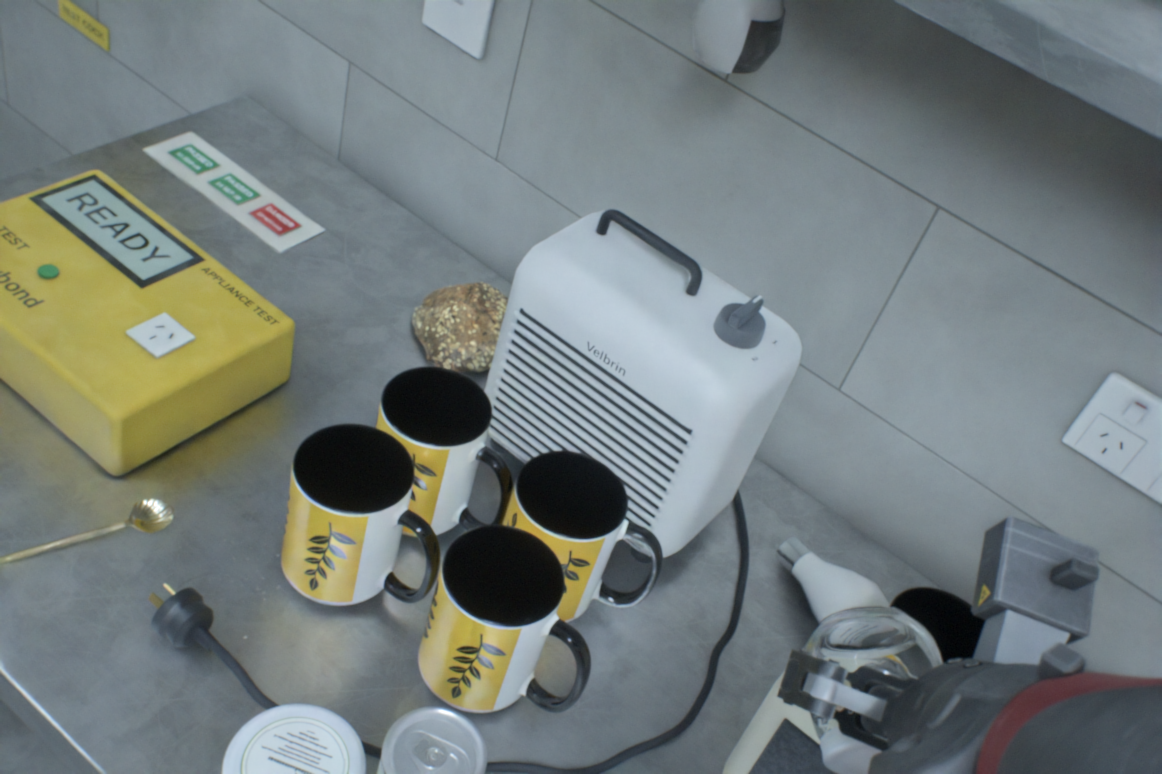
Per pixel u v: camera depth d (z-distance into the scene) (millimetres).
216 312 1019
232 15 1340
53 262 1017
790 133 981
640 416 927
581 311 925
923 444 1037
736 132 1012
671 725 925
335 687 883
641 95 1054
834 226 995
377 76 1244
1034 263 907
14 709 853
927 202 936
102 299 1000
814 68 944
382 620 932
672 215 1091
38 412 998
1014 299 929
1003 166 888
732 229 1058
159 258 1049
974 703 463
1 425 981
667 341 902
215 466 1000
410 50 1199
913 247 960
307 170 1311
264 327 1020
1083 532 983
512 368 996
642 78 1045
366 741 859
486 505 1036
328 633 913
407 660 912
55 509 936
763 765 821
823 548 1092
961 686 489
